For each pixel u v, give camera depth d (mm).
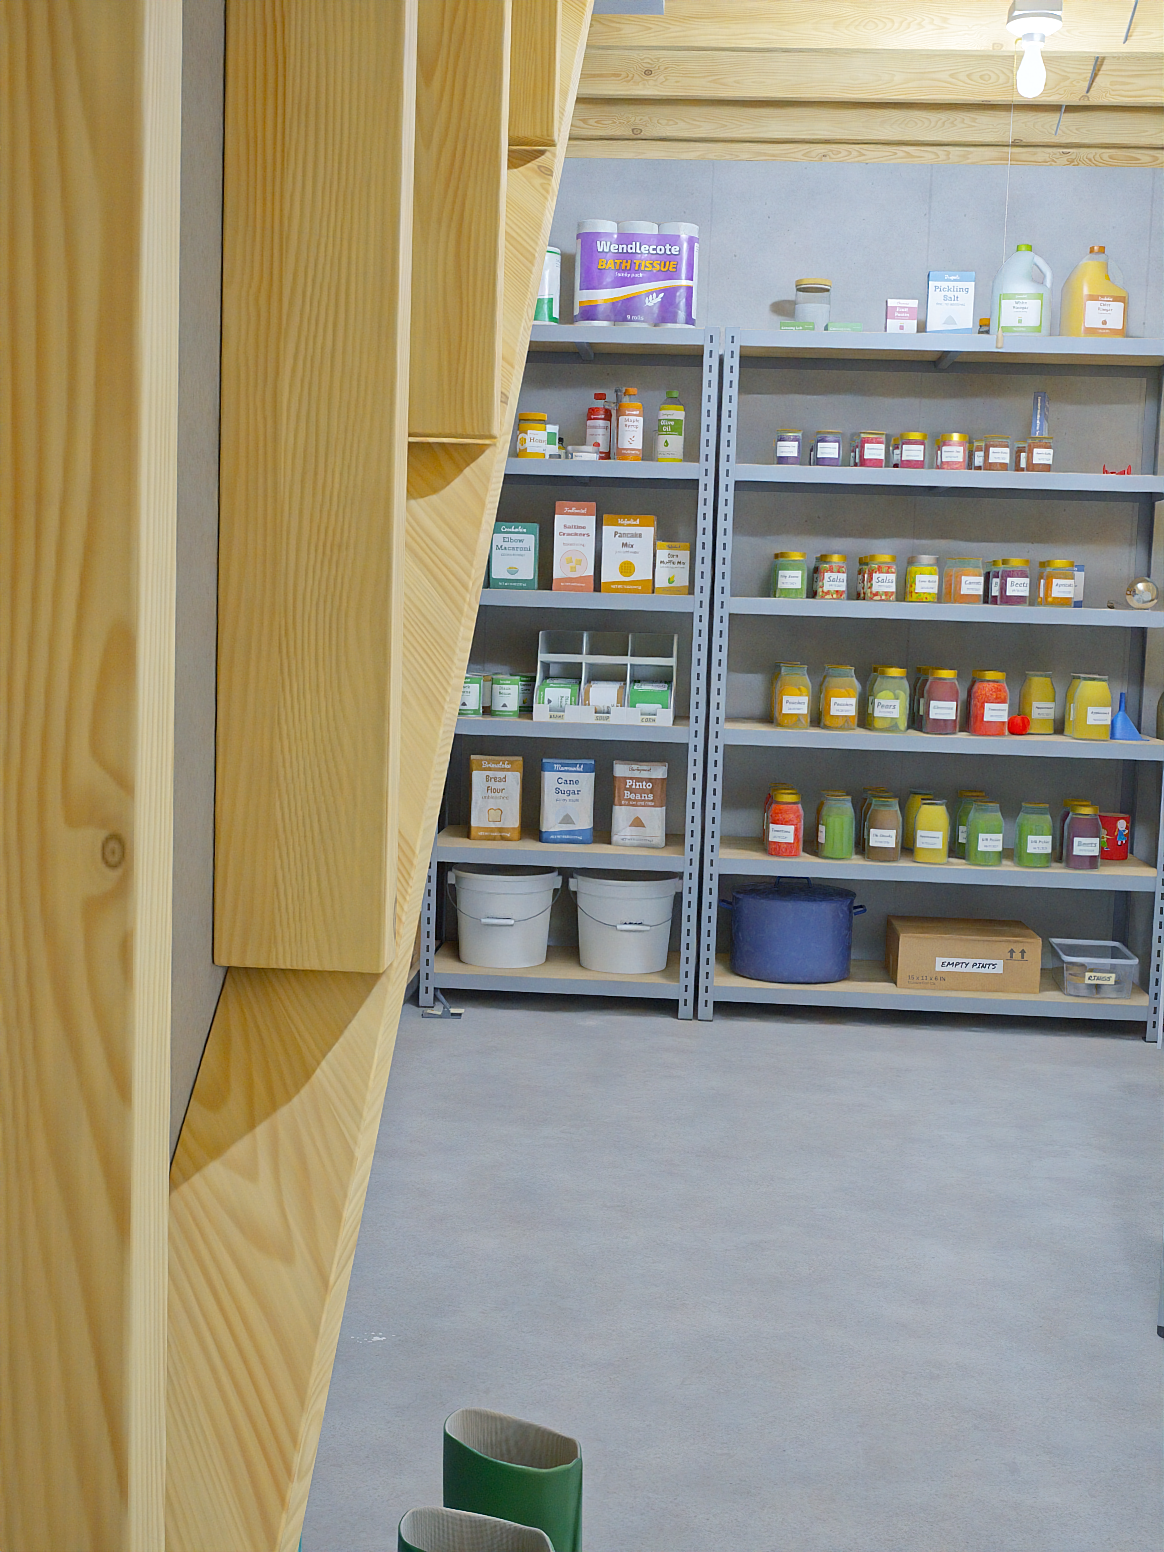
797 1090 4192
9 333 496
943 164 5058
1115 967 5220
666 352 5102
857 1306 2906
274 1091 898
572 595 4773
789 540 5184
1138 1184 3580
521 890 4952
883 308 5106
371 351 893
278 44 882
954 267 5082
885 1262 3106
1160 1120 4042
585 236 4833
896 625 5186
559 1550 1596
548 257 4827
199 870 900
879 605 4721
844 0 4162
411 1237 3151
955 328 4766
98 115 488
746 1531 2188
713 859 4811
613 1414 2491
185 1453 759
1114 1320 2883
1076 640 5155
